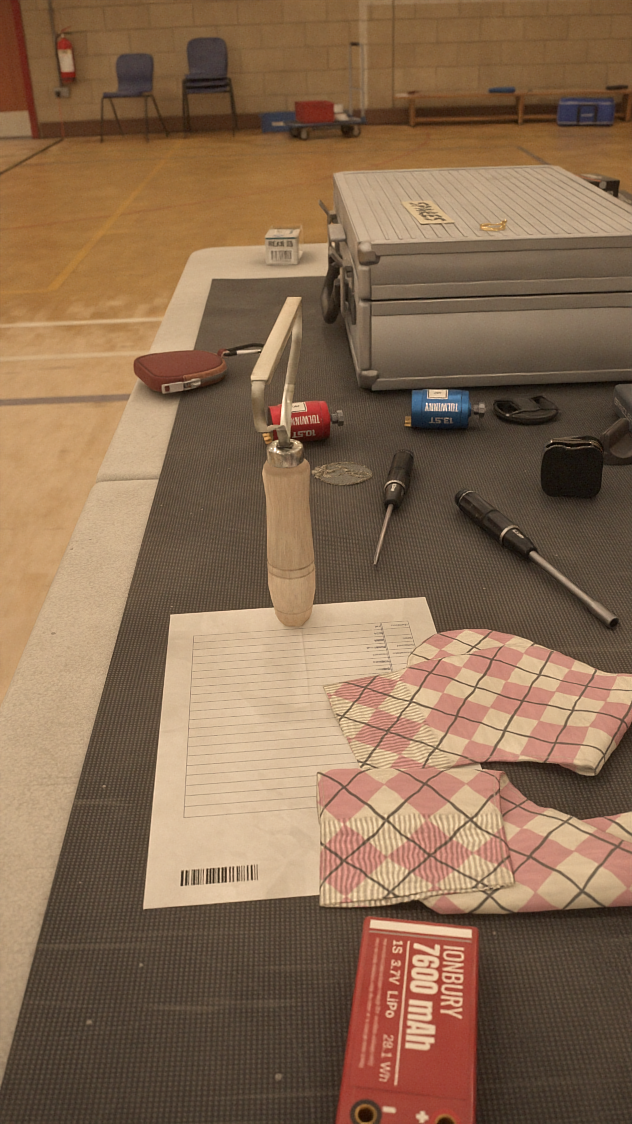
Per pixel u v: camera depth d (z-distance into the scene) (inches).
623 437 32.25
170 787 19.11
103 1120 13.30
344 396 37.84
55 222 228.94
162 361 39.41
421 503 29.59
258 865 17.30
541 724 20.05
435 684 21.44
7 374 131.86
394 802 17.92
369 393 38.04
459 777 18.38
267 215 227.06
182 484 31.30
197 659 22.85
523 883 16.19
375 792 18.12
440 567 26.23
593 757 18.80
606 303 36.30
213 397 38.20
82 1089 13.71
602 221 37.56
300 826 18.10
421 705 20.91
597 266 35.65
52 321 154.04
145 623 24.28
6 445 109.94
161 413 37.30
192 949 15.78
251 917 16.32
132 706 21.39
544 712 20.35
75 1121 13.30
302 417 33.12
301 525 22.27
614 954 15.42
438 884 16.37
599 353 37.38
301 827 18.07
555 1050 14.02
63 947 15.86
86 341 143.87
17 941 16.19
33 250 202.14
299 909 16.43
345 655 22.81
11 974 15.62
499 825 17.50
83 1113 13.40
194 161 315.15
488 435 34.04
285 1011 14.74
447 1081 12.92
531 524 28.20
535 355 37.32
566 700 20.57
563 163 287.84
